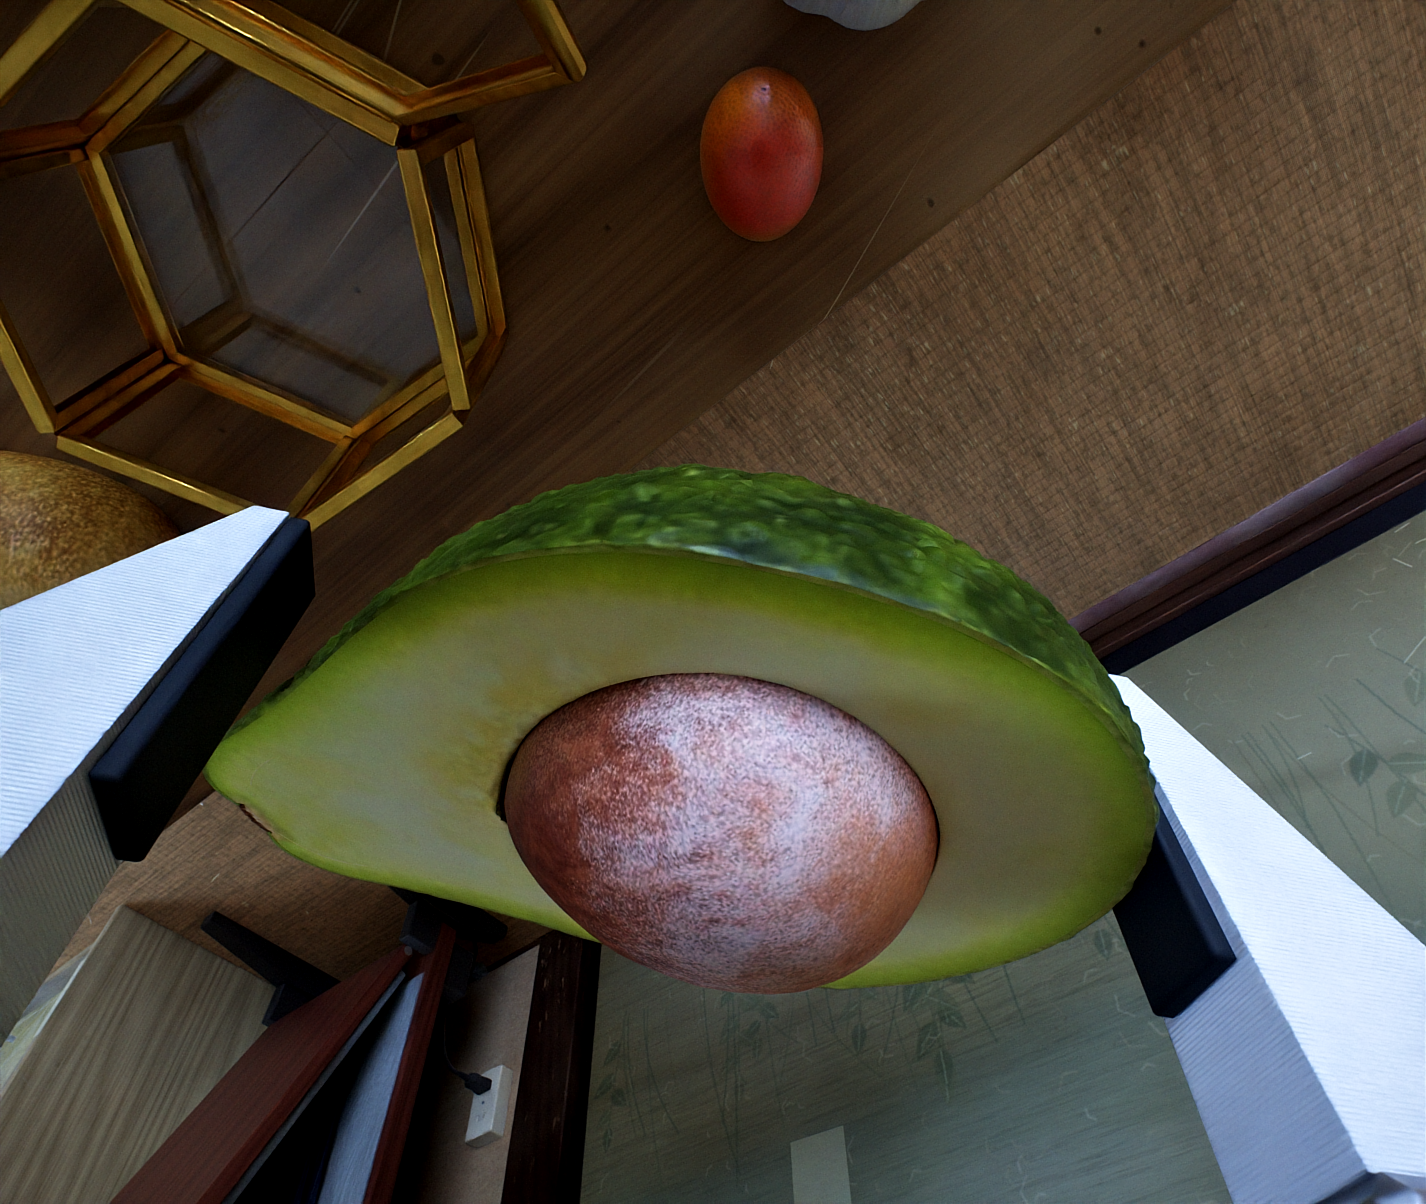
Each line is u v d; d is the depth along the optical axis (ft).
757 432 3.224
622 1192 3.499
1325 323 3.060
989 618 0.196
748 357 0.750
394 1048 3.956
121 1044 4.249
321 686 0.277
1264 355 3.119
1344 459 3.358
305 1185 3.615
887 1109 3.023
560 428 0.781
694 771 0.215
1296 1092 0.189
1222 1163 0.205
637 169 0.666
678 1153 3.451
